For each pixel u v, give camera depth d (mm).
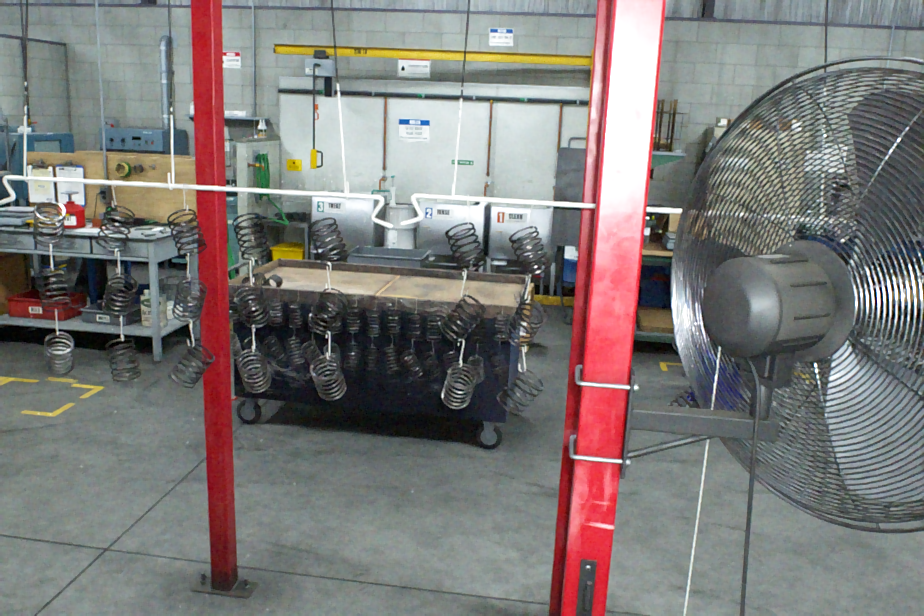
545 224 8040
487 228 8410
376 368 4386
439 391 4360
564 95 8372
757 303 1171
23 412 4645
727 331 1217
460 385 2206
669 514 3776
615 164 1216
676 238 1602
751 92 8107
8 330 6100
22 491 3708
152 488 3805
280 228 9077
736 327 1201
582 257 2516
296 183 9005
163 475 3944
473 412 4357
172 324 5916
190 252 6074
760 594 3148
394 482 3987
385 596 3039
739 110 8164
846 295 1221
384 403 4428
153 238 5414
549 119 8451
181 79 8914
